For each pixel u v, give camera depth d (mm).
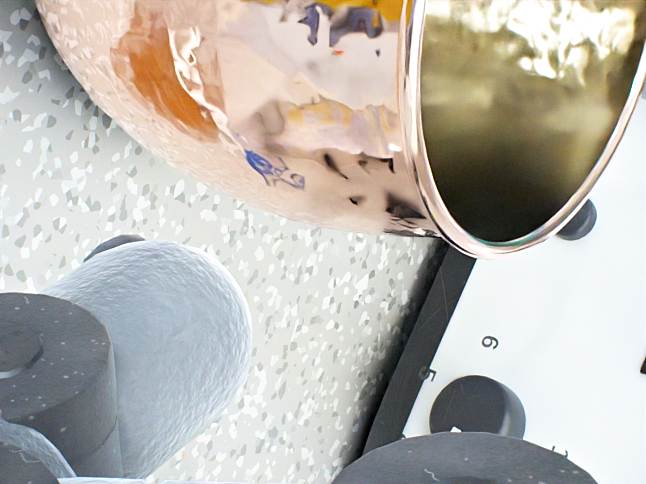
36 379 170
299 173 273
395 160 261
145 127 290
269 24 257
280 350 421
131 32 275
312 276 423
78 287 186
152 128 288
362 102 256
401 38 246
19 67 323
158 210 368
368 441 452
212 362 188
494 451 134
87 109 341
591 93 316
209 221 384
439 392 445
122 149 353
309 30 255
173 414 184
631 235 437
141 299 185
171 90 275
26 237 337
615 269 435
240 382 196
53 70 330
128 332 181
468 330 448
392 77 252
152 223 368
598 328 432
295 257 415
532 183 310
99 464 174
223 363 190
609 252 438
